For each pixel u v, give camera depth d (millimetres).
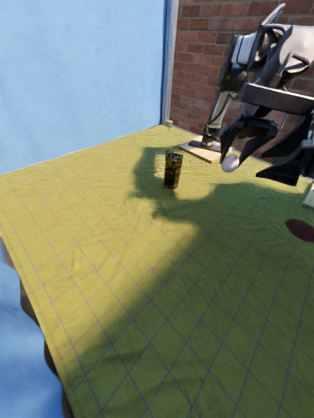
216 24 1479
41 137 712
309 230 541
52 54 611
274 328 363
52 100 680
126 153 864
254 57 349
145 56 853
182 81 1932
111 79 798
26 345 281
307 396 300
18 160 703
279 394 300
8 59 550
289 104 286
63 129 762
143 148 914
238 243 508
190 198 642
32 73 604
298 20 1171
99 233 507
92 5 627
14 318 293
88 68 705
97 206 587
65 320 352
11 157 681
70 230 510
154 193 652
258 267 457
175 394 291
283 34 325
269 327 363
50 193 621
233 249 492
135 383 296
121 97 878
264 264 464
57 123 733
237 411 283
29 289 391
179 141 1002
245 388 301
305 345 348
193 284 415
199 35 1603
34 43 573
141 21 761
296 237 537
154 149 912
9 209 557
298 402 295
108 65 758
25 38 556
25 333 287
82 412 275
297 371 321
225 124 1823
